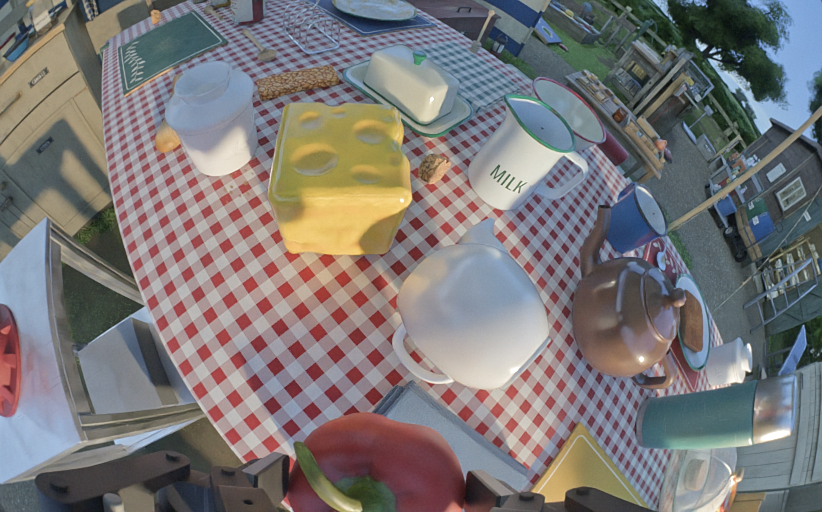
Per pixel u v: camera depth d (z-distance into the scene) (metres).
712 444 0.148
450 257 0.202
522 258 0.329
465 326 0.176
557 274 0.334
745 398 0.129
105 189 0.741
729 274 2.096
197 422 0.687
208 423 0.699
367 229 0.226
